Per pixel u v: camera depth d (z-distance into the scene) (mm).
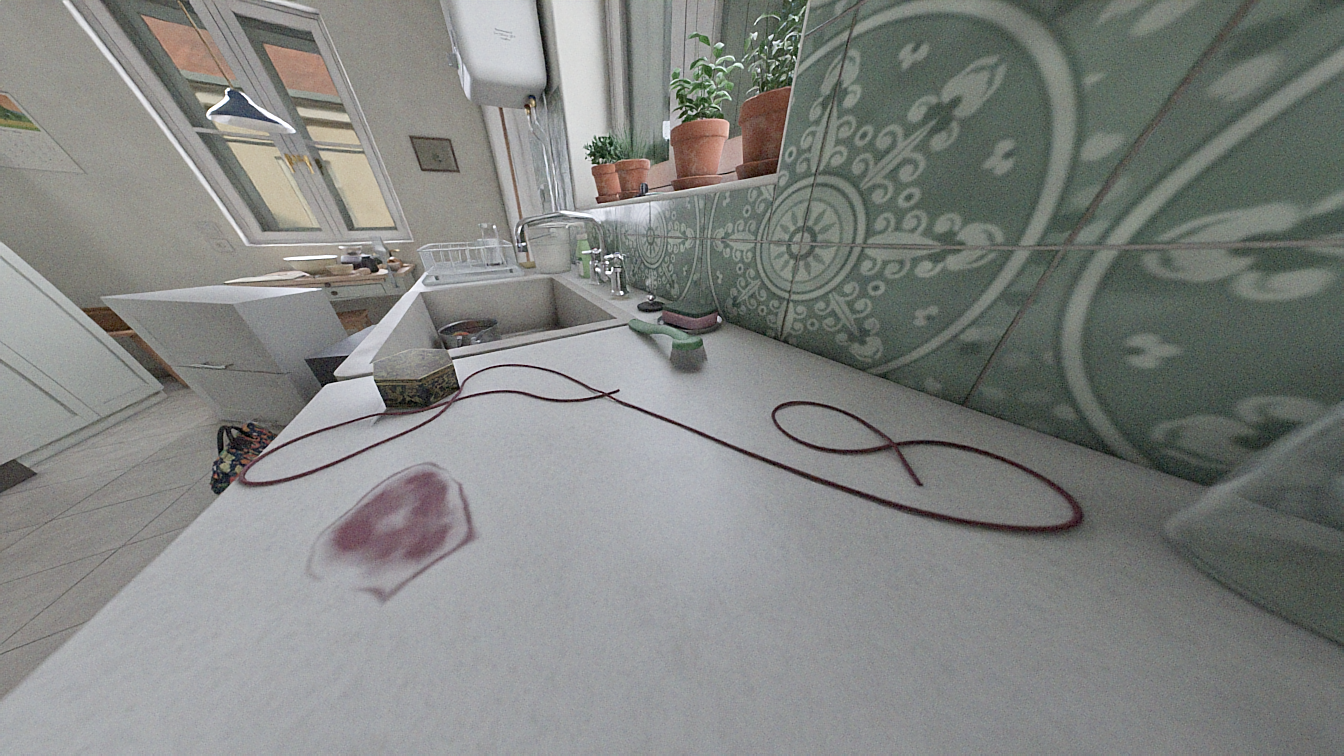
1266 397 201
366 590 174
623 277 760
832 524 193
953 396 304
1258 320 197
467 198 2976
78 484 1613
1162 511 202
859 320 358
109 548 1285
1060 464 233
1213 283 203
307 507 228
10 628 1084
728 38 770
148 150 2248
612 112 1084
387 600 169
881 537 186
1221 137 194
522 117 1556
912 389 325
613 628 151
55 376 1897
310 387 1791
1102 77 216
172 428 1984
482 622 156
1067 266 237
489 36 955
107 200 2268
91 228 2290
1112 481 220
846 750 119
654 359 422
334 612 167
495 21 949
